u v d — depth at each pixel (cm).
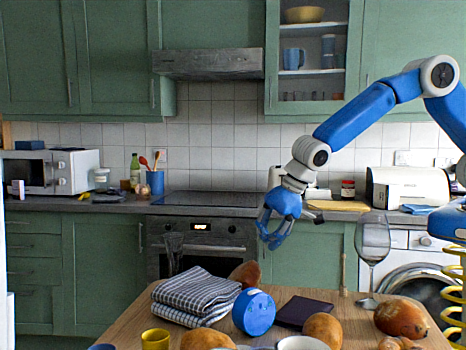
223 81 280.6
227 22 249.5
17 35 267.9
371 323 99.1
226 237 233.5
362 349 88.1
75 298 253.4
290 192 105.5
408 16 230.4
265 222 112.4
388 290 219.2
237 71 235.3
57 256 251.5
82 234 248.2
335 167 275.1
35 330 259.2
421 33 230.3
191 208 231.0
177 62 237.7
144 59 256.5
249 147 282.8
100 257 248.1
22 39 267.7
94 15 258.5
